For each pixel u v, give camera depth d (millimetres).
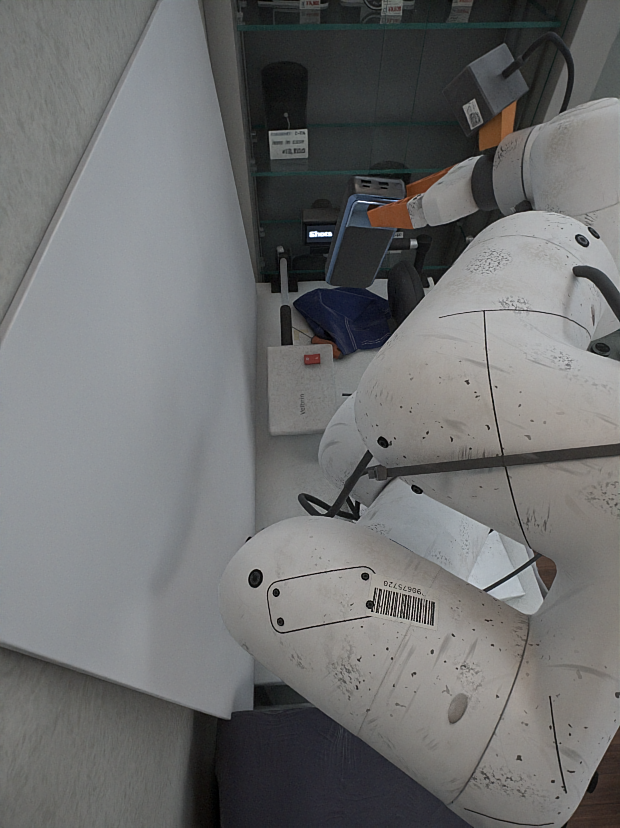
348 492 297
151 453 312
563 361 173
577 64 841
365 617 193
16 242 194
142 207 340
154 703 347
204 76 637
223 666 447
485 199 463
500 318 190
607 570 160
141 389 305
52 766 204
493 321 189
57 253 218
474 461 170
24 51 207
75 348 226
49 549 190
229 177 780
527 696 171
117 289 282
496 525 189
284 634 202
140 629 270
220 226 652
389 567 208
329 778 427
